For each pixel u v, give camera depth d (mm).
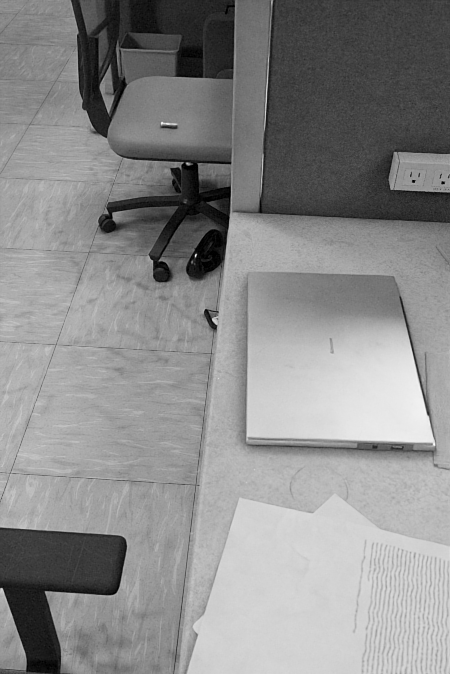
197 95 2176
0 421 1786
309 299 986
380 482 781
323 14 957
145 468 1687
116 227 2437
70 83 3314
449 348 943
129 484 1652
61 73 3397
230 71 2937
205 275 2246
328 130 1073
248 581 689
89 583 778
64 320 2075
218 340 947
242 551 714
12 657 1353
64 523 1572
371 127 1065
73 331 2040
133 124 2017
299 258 1087
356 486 776
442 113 1043
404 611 669
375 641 645
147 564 1502
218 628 654
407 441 802
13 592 848
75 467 1685
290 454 807
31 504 1607
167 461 1703
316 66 1007
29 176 2680
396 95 1028
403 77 1010
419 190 1096
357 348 914
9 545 809
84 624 1403
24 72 3398
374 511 753
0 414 1803
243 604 672
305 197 1157
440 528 739
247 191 1154
